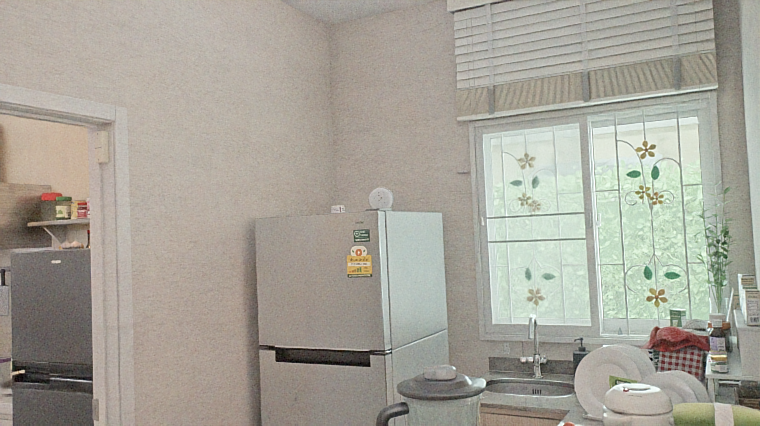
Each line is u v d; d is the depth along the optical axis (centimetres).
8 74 201.6
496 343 323.6
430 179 341.3
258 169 307.2
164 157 255.4
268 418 278.1
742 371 193.9
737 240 277.2
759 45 166.9
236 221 290.9
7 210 365.8
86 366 265.8
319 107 358.3
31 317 281.8
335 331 263.9
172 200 257.7
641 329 304.5
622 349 238.9
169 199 256.4
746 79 241.6
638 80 289.4
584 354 293.6
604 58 298.5
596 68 298.6
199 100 274.7
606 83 295.4
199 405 264.3
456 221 334.3
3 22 201.3
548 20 309.6
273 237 278.8
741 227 276.7
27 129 400.2
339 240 263.9
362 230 259.1
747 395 210.6
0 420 311.4
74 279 270.1
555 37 309.1
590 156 312.7
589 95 298.6
